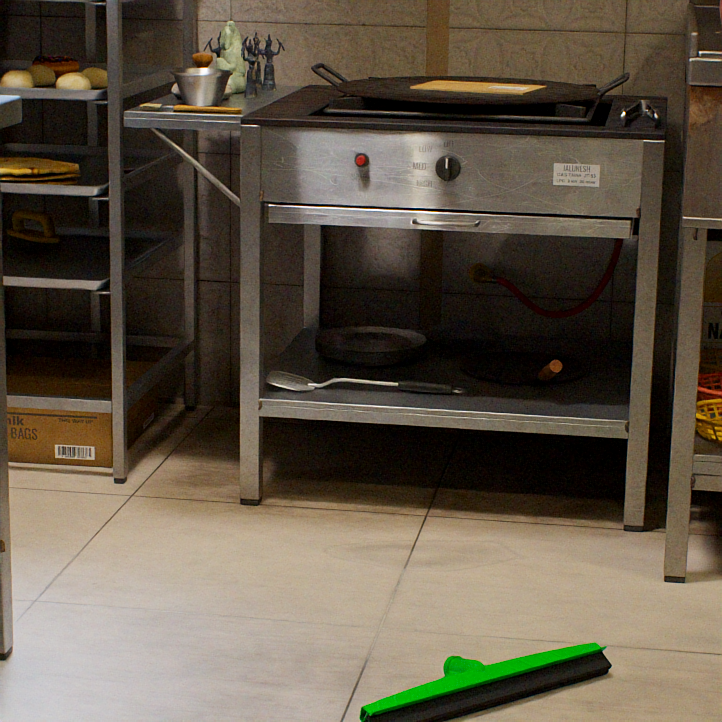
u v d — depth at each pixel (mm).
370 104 3686
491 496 3836
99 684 2886
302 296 4392
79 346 4509
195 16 4232
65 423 3968
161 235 4351
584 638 3102
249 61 3906
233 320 4432
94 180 3952
